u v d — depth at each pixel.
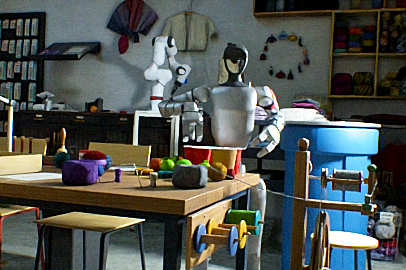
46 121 5.317
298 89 5.147
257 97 2.298
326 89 5.056
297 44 5.149
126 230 4.390
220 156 1.965
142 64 5.720
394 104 4.849
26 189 1.496
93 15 5.925
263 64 5.265
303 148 1.862
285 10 5.101
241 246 1.433
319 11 4.919
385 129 4.488
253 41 5.299
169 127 4.858
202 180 1.577
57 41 6.089
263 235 4.426
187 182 1.560
